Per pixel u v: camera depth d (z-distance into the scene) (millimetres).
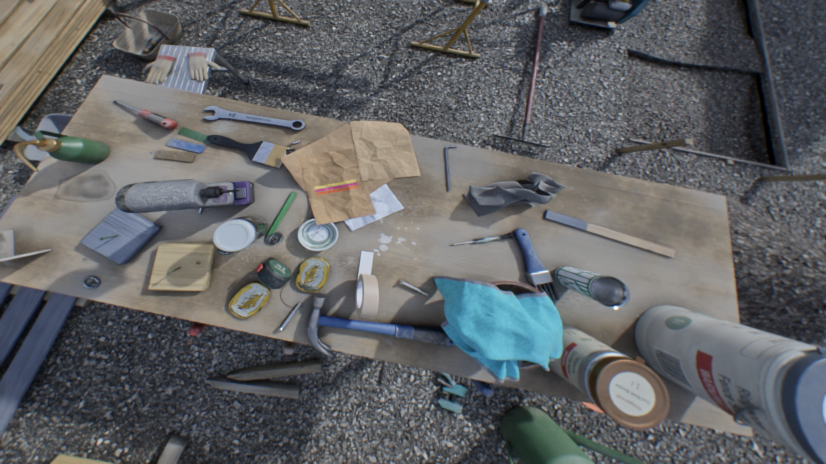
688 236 610
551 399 1161
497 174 633
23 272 529
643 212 622
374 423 1112
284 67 1588
